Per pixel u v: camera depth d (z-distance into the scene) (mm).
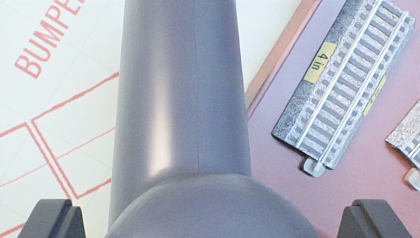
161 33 116
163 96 107
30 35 213
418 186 234
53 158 219
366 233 65
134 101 110
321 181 233
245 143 113
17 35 212
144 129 104
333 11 227
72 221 67
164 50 113
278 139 228
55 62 215
